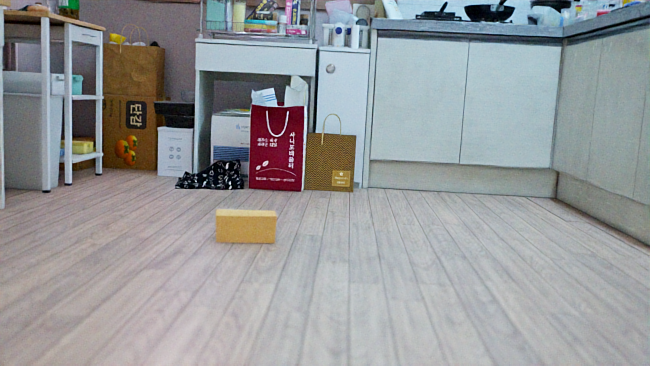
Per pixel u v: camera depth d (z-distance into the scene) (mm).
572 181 3210
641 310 1627
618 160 2552
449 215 2787
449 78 3328
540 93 3319
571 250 2247
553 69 3301
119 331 1310
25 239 2003
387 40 3315
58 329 1305
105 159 3705
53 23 3019
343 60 3319
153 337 1287
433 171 3451
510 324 1471
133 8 3919
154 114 3659
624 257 2186
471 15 3580
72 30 2969
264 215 2109
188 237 2137
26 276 1636
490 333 1408
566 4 3503
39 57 3671
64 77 2962
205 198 2885
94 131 4031
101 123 3371
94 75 3984
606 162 2667
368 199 3093
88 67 3979
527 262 2046
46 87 2751
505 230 2530
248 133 3414
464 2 3826
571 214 2976
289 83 3739
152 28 3931
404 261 1976
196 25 3917
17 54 3346
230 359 1203
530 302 1640
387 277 1793
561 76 3297
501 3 3399
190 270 1761
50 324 1329
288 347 1272
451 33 3317
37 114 2804
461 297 1650
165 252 1934
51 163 2899
